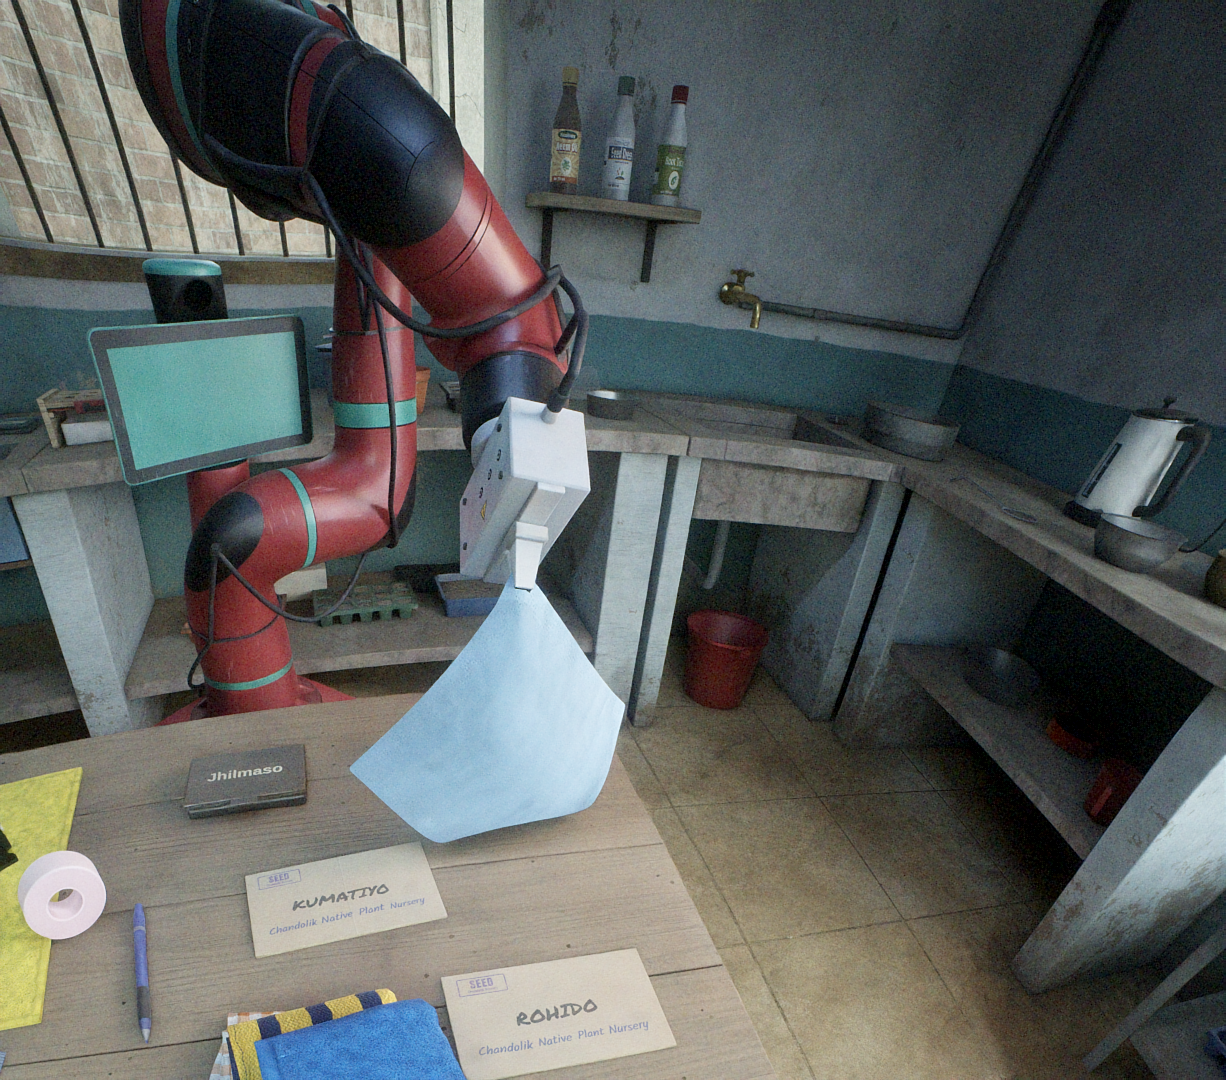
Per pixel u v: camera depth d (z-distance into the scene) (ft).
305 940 1.850
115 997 1.710
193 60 1.459
